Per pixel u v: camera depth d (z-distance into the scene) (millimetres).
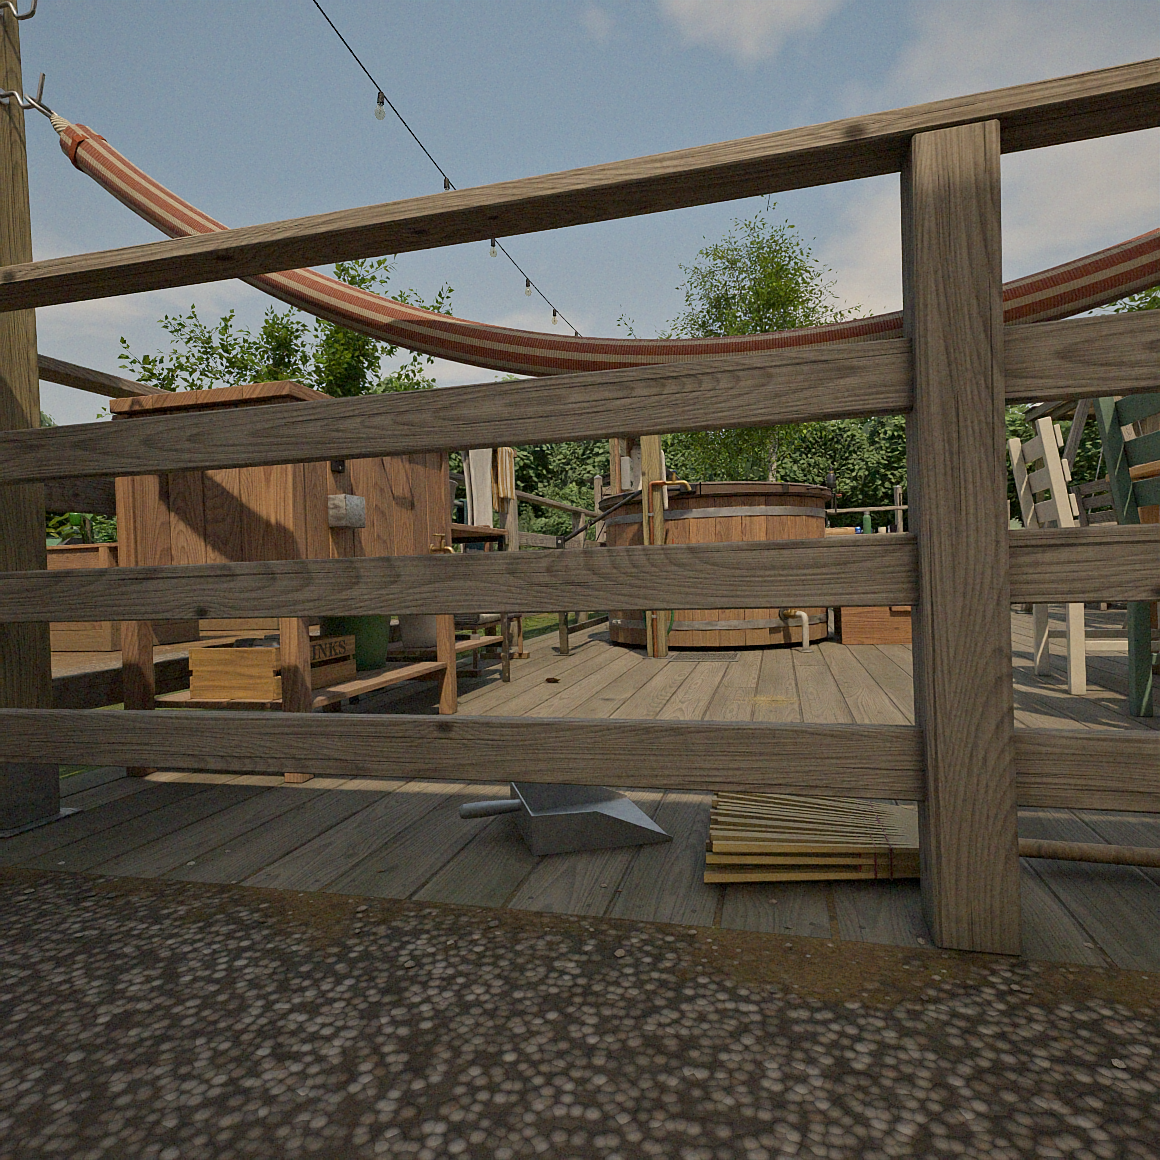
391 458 2034
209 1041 720
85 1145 596
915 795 866
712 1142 572
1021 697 2310
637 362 1061
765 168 890
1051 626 4577
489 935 904
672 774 939
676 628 3837
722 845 1001
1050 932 870
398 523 2055
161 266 1111
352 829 1298
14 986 836
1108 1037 684
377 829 1293
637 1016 732
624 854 1140
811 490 3875
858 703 2290
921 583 841
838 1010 732
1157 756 803
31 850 1260
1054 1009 727
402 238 1040
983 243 812
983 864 822
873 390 870
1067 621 2341
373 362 22220
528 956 852
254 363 17588
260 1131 601
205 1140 594
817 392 886
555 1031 713
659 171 900
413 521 2140
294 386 1599
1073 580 820
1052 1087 622
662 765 942
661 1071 652
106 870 1157
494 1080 648
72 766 1852
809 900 966
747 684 2725
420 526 2180
